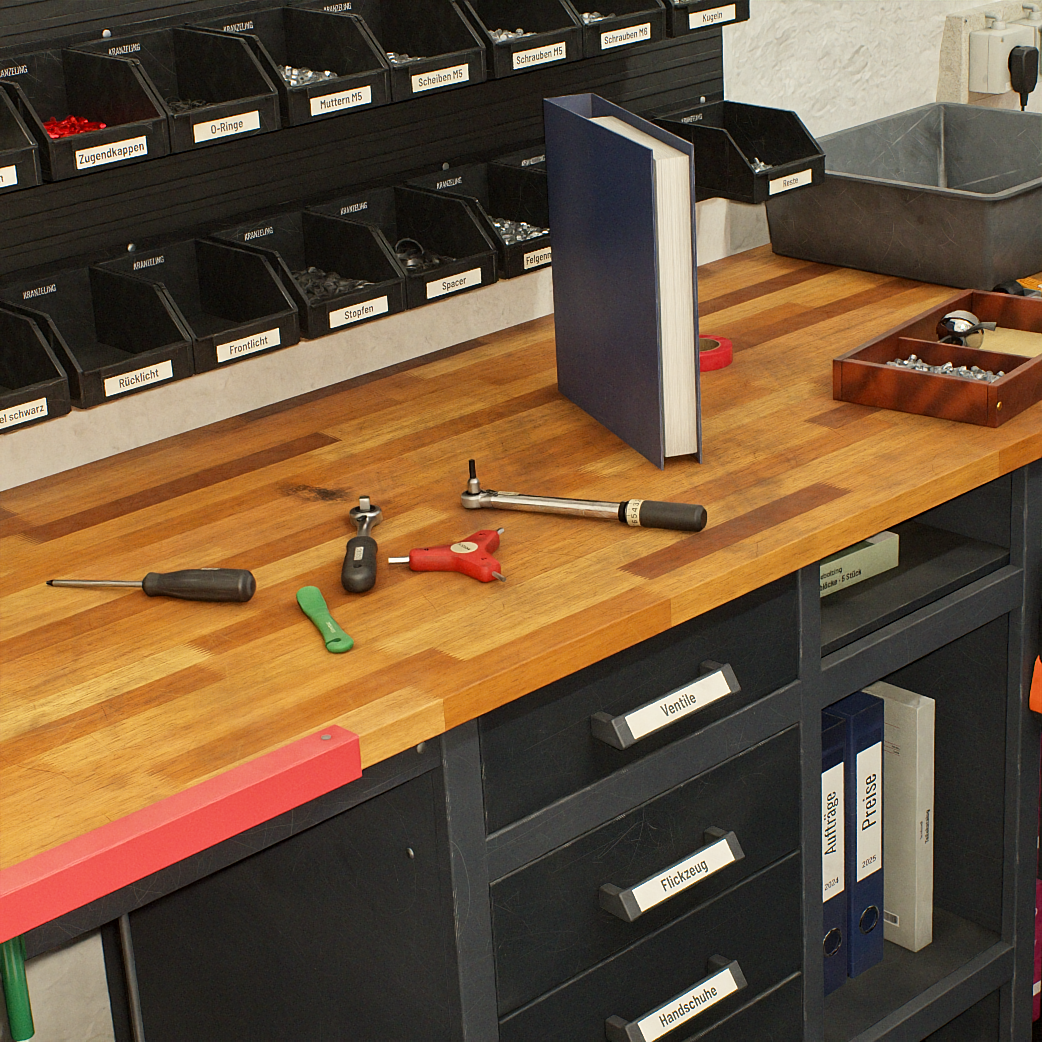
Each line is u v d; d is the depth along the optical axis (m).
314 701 1.865
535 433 2.433
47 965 2.543
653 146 2.261
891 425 2.397
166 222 2.408
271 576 2.111
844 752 2.463
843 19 3.147
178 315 2.251
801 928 2.331
